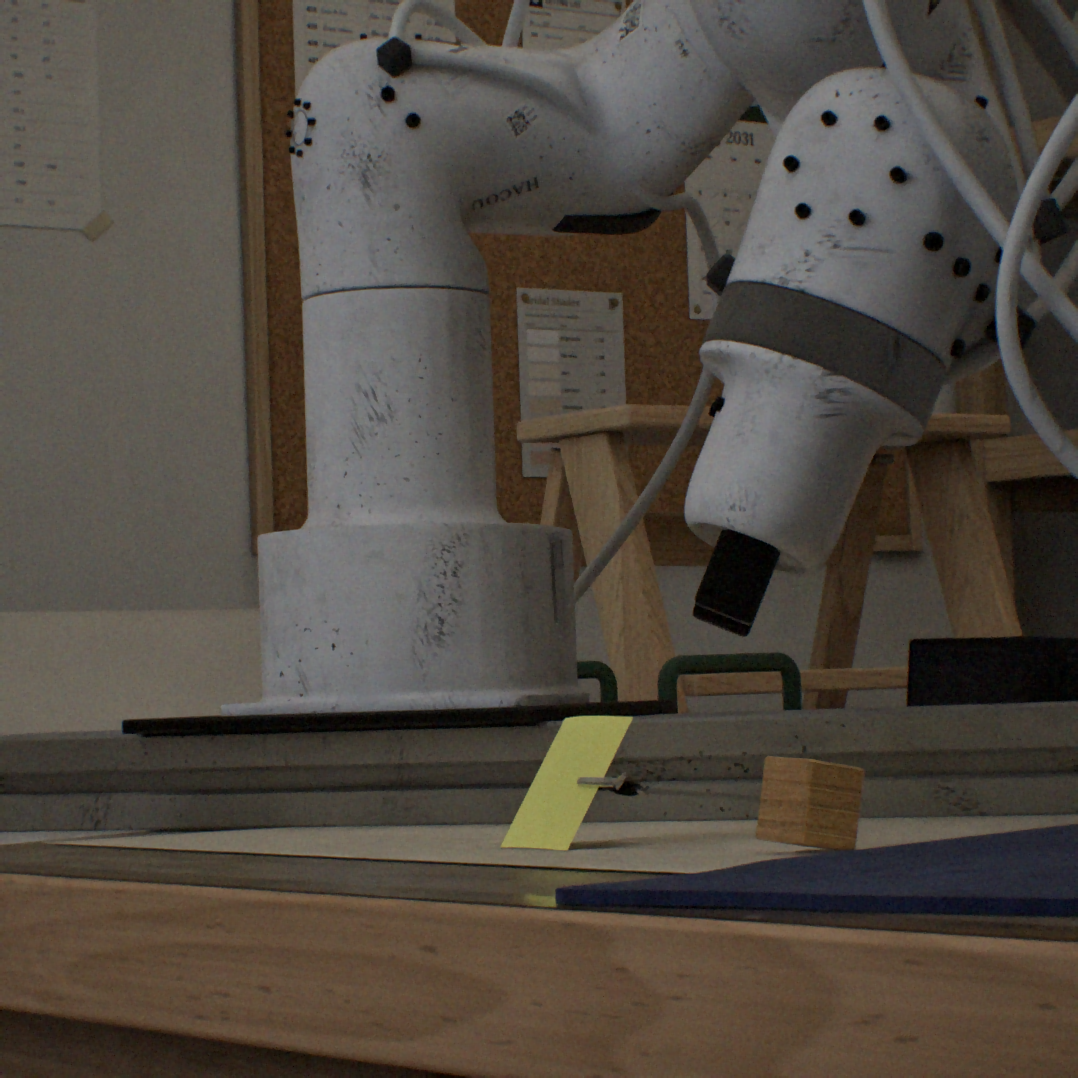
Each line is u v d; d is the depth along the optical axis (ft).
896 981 2.185
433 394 4.265
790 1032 2.279
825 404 3.230
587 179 4.418
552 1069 2.519
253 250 10.853
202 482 10.763
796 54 3.408
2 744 4.341
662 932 2.401
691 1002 2.373
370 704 4.175
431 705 4.154
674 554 9.981
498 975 2.580
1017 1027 2.088
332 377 4.290
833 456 3.242
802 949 2.267
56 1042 3.764
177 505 10.702
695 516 3.289
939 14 3.505
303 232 4.345
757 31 3.393
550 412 11.567
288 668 4.247
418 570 4.177
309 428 4.342
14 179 10.400
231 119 10.895
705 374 4.685
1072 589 13.132
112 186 10.615
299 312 10.971
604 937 2.461
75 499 10.481
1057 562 13.089
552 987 2.518
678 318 11.939
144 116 10.698
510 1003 2.566
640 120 4.383
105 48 10.623
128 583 10.581
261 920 2.889
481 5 11.479
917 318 3.256
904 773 3.867
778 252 3.276
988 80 3.569
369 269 4.264
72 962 3.197
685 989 2.378
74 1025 3.726
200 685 9.286
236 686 9.349
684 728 3.955
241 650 9.469
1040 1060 2.071
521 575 4.254
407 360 4.258
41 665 9.058
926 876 2.562
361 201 4.264
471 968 2.612
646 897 2.507
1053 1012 2.061
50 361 10.451
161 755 4.244
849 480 3.274
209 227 10.824
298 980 2.837
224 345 10.837
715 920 2.362
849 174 3.258
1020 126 3.583
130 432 10.611
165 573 10.664
